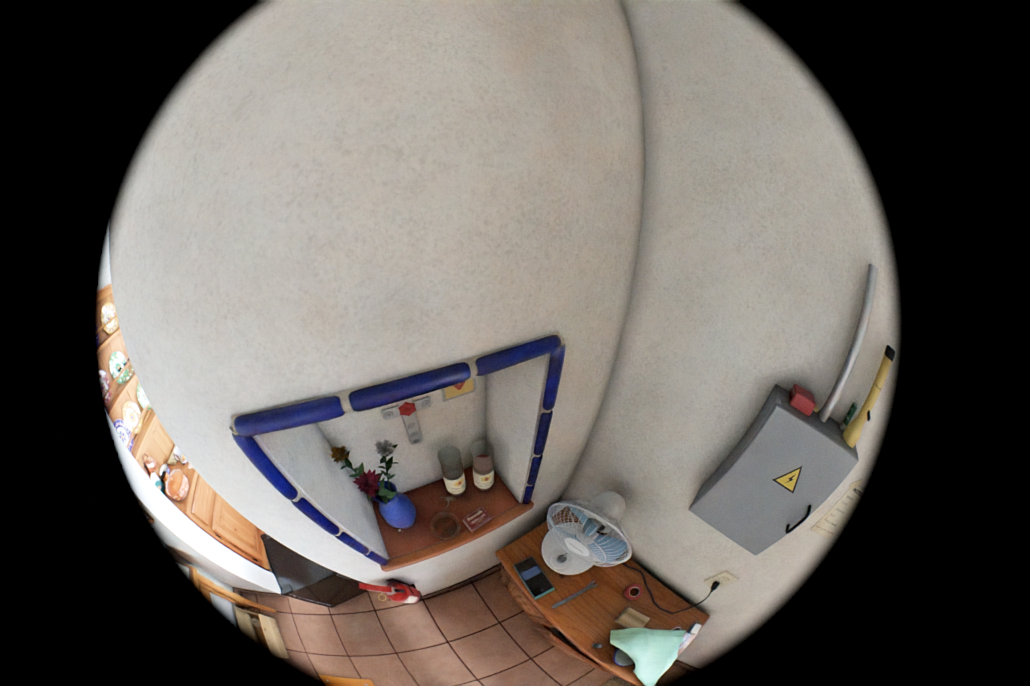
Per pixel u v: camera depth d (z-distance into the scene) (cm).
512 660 33.7
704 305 32.6
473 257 24.3
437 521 50.8
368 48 9.5
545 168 24.6
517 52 16.0
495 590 82.8
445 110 16.5
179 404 8.5
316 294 17.0
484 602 74.5
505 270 27.0
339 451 37.5
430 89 14.8
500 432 58.6
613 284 40.8
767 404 20.8
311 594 36.6
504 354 30.2
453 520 51.6
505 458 59.8
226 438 13.3
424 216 20.0
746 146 16.8
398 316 22.2
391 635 41.0
